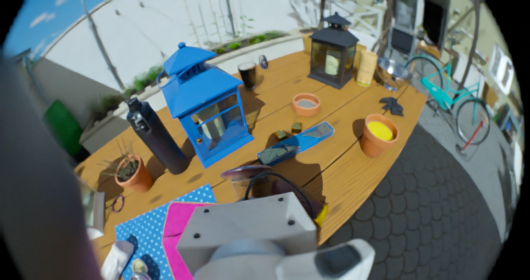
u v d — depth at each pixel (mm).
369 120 415
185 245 114
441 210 715
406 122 481
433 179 916
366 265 67
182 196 425
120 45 1464
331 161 437
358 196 356
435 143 1136
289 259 81
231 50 2075
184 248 112
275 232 121
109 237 340
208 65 383
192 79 343
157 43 1772
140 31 1522
